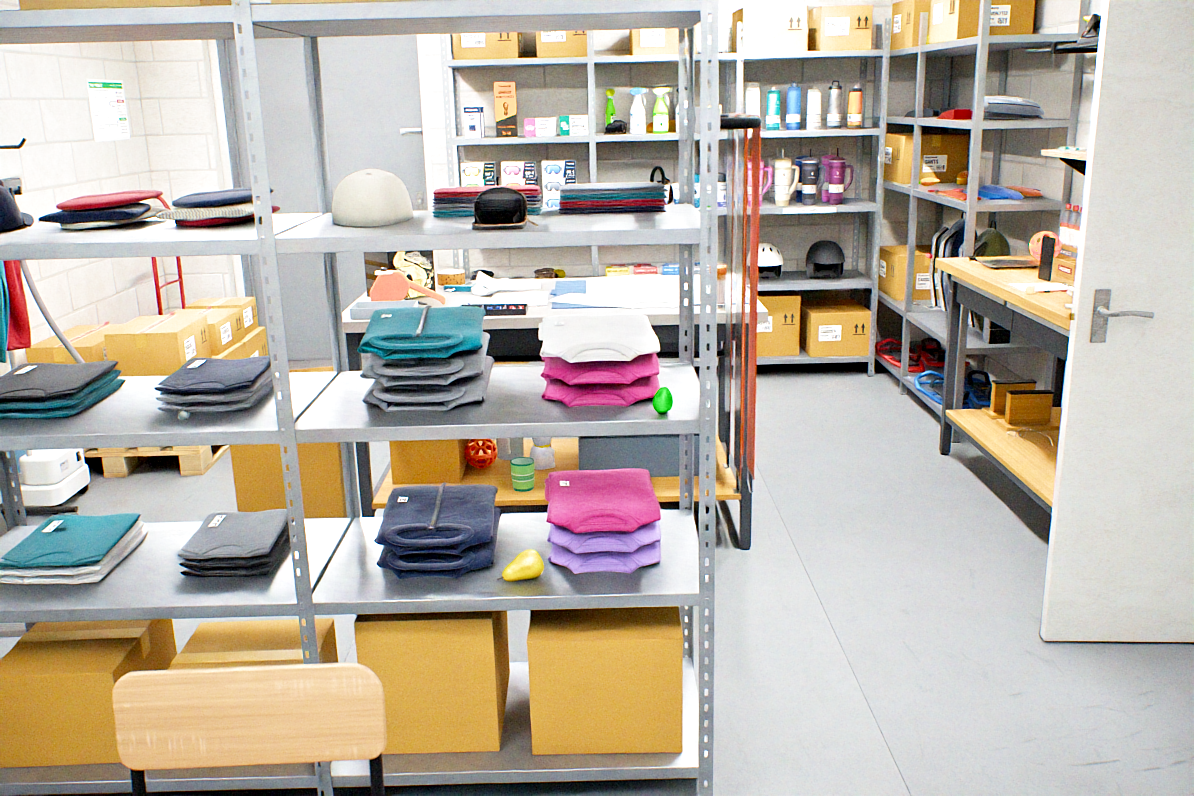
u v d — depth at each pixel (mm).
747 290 3984
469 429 2202
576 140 5818
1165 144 2759
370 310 3602
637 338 2360
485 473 4081
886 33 5677
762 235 6467
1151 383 2931
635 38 5730
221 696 1520
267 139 6523
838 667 3056
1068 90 4689
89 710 2450
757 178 2196
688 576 2388
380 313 2475
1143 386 2934
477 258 6489
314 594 2344
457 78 6197
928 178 5665
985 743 2684
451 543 2379
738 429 2356
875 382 6060
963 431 4538
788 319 6166
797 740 2715
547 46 5740
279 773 2436
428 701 2458
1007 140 5383
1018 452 4172
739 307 2292
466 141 5815
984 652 3118
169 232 2233
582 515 2429
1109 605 3115
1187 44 2691
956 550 3816
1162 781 2520
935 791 2504
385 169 6578
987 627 3263
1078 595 3113
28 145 4964
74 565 2413
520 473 3850
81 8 1976
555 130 5918
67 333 4965
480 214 2161
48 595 2370
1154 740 2679
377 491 3980
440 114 6259
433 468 3966
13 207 2335
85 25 1983
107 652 2517
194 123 6260
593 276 6017
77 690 2435
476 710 2467
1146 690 2902
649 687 2429
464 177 5936
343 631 3335
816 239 6477
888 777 2559
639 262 6507
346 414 2295
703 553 2277
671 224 2159
